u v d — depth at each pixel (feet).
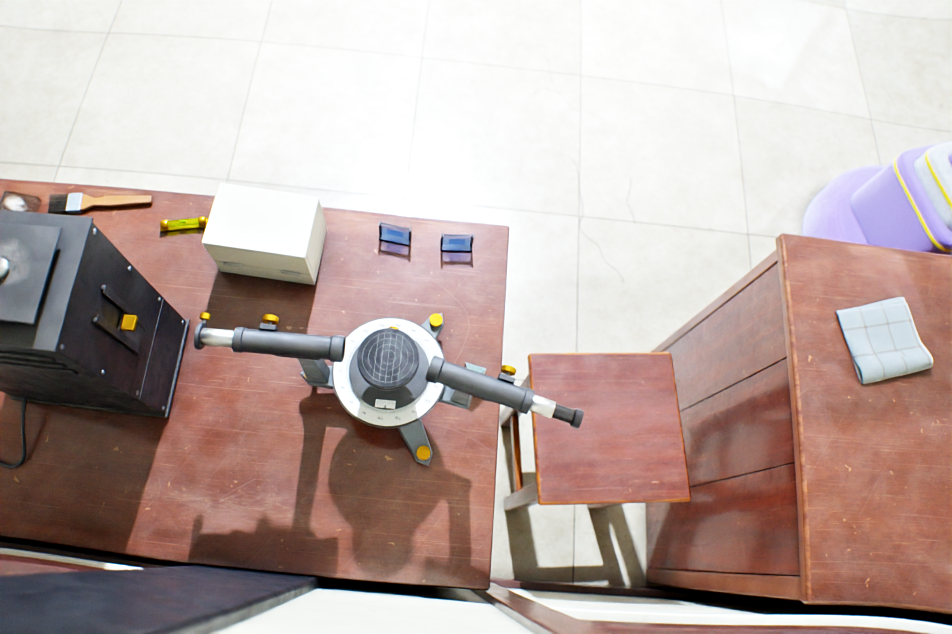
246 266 3.718
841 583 3.477
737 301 4.825
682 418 5.639
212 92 7.587
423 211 7.247
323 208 4.035
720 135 7.878
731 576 4.440
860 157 7.950
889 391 3.885
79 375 2.742
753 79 8.227
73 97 7.455
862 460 3.726
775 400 4.150
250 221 3.540
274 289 3.835
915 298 4.121
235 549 3.342
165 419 3.539
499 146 7.602
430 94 7.781
